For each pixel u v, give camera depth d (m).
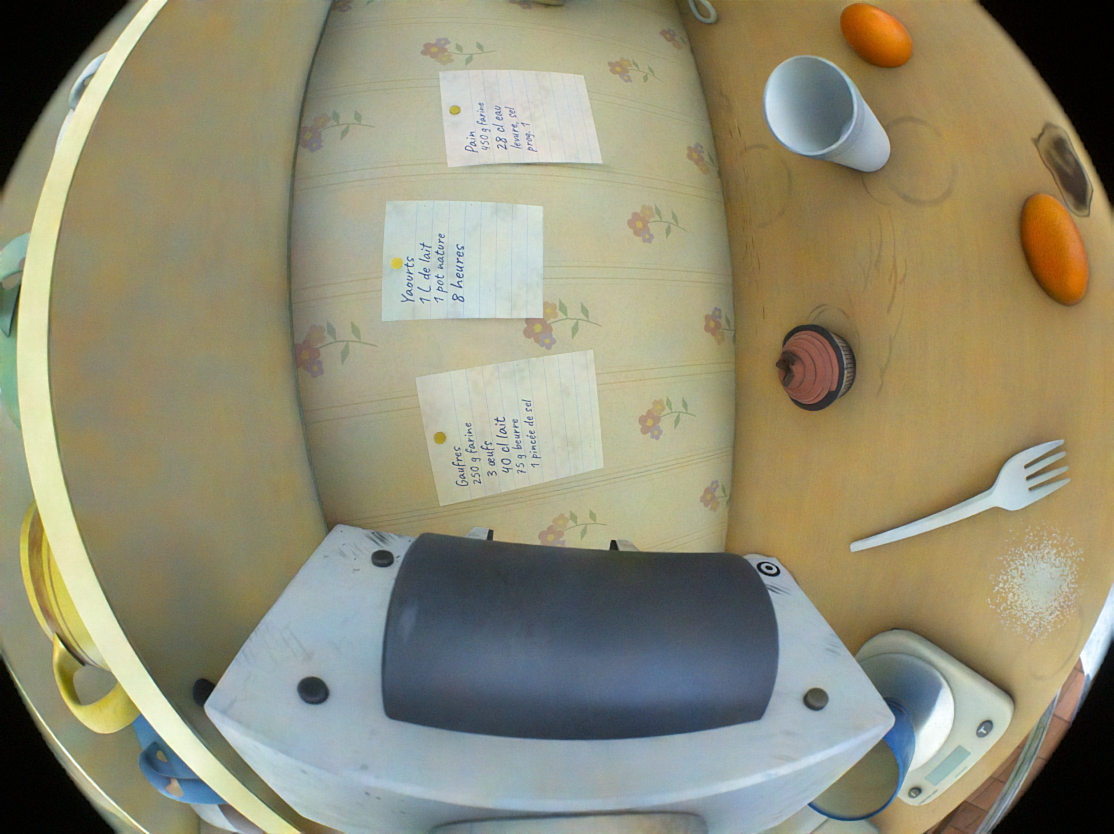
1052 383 0.089
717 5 0.237
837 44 0.153
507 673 0.056
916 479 0.212
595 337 0.334
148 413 0.071
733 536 0.424
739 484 0.409
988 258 0.124
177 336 0.089
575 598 0.065
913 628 0.200
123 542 0.050
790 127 0.197
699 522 0.417
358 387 0.276
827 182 0.236
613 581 0.069
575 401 0.334
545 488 0.344
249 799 0.053
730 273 0.373
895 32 0.085
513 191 0.287
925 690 0.154
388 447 0.292
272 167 0.169
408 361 0.286
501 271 0.294
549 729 0.054
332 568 0.089
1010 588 0.115
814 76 0.156
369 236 0.257
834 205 0.239
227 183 0.112
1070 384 0.072
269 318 0.193
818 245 0.267
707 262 0.361
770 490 0.366
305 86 0.194
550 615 0.062
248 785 0.055
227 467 0.125
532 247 0.298
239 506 0.130
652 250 0.338
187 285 0.094
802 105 0.188
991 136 0.072
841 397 0.277
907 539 0.218
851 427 0.270
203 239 0.101
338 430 0.276
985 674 0.112
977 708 0.097
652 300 0.347
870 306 0.234
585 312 0.327
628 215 0.324
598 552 0.080
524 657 0.057
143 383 0.069
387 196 0.255
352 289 0.261
